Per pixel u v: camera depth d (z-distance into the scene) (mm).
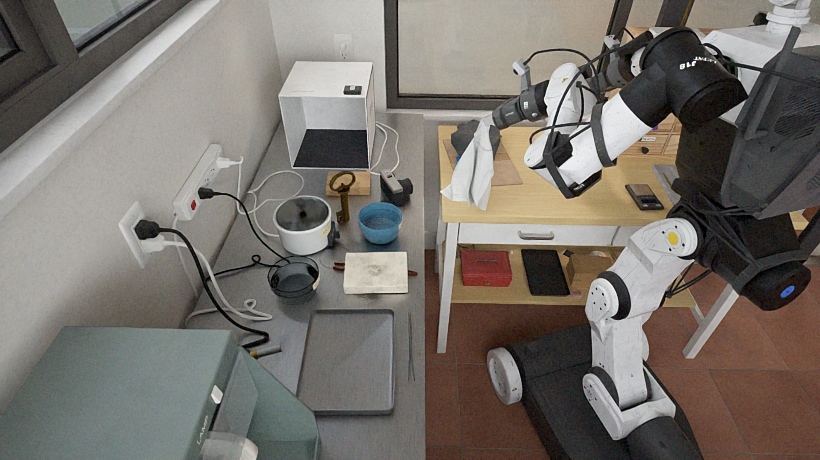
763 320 2048
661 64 770
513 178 1525
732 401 1760
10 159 624
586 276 1867
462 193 1444
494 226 1452
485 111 1901
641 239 1155
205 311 1052
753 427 1685
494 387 1772
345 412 869
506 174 1542
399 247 1225
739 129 805
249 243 1231
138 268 883
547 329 2004
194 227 1107
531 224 1444
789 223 929
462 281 1921
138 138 875
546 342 1726
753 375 1844
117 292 821
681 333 1994
